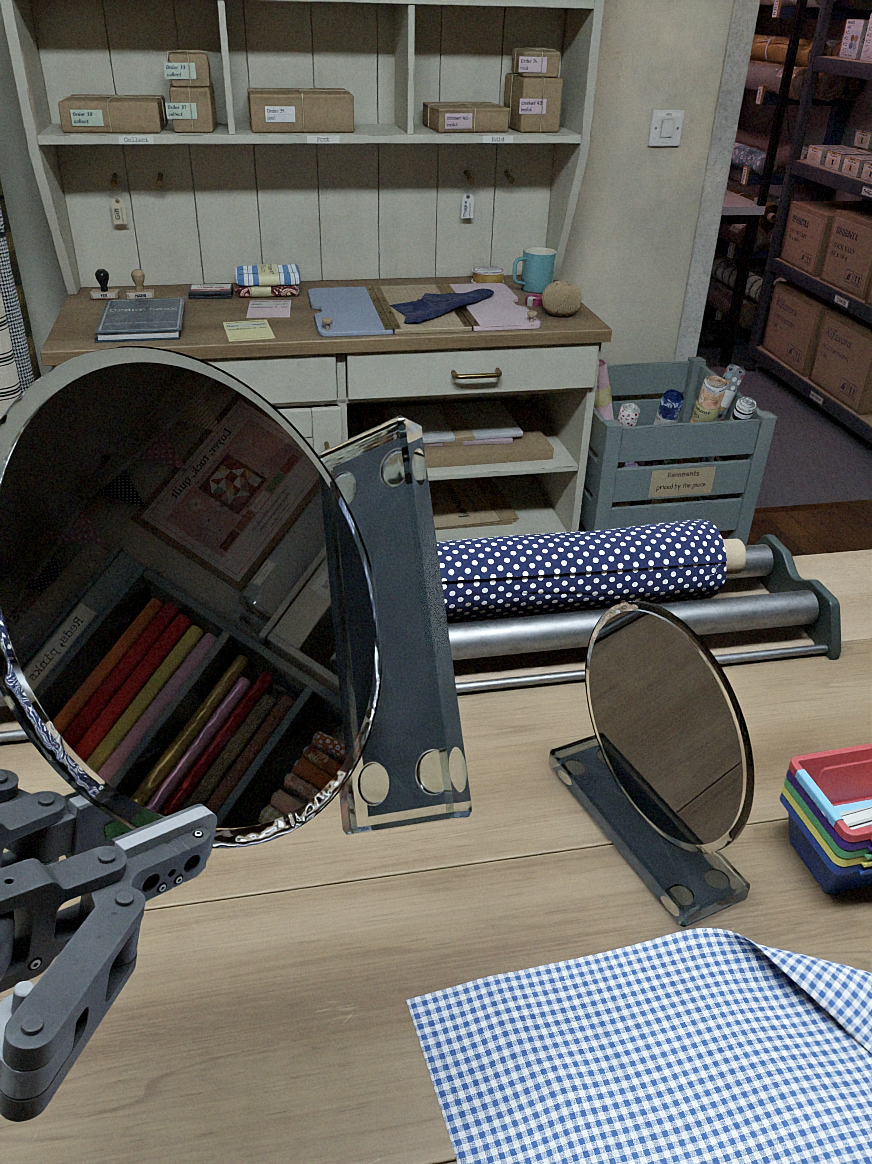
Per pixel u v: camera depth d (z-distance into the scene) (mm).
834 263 3641
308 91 1975
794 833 768
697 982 669
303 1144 569
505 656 992
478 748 871
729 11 2231
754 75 4057
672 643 683
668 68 2274
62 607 306
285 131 1953
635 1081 607
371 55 2054
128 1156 561
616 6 2178
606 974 673
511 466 2219
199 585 358
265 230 2209
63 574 310
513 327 2000
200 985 658
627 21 2200
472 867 753
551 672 971
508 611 959
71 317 2004
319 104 1937
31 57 1859
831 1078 611
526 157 2235
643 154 2374
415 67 2084
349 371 1973
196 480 372
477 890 734
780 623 999
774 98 4015
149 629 332
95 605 316
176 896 722
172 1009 642
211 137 1913
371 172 2185
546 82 2006
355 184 2193
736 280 4147
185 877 302
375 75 2077
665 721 713
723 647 1015
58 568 309
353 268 2297
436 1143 572
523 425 2354
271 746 365
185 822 304
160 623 337
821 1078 611
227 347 1883
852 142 4121
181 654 341
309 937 694
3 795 296
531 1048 624
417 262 2320
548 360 2049
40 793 298
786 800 755
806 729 904
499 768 849
